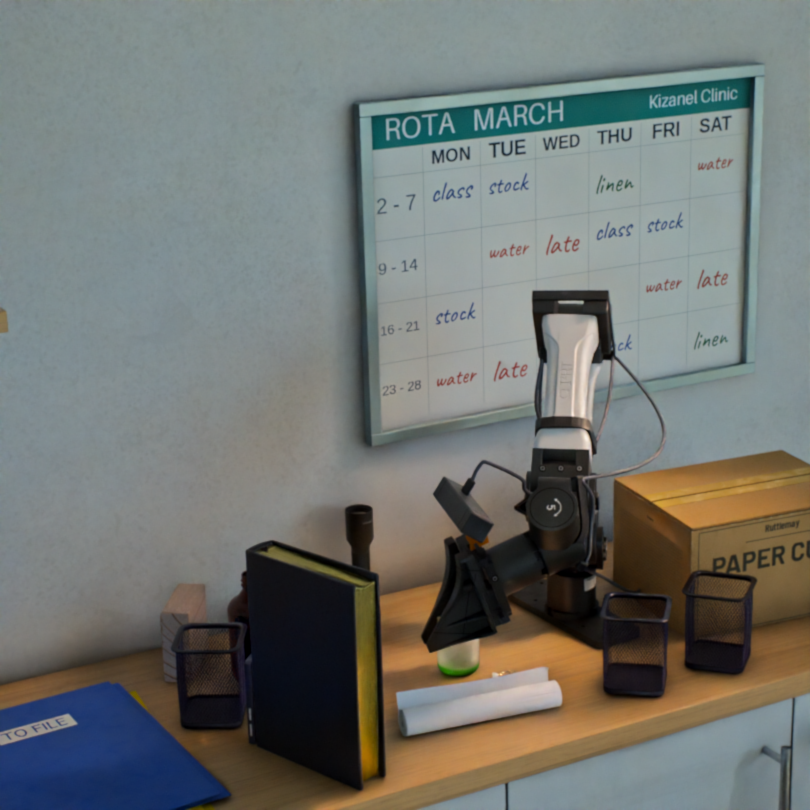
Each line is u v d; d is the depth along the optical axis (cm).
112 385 212.3
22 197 201.4
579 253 237.8
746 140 246.0
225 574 226.1
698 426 256.2
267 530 227.3
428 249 226.9
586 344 210.4
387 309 226.3
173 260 211.9
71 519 214.3
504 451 241.4
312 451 227.4
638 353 246.7
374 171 220.4
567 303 220.9
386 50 217.8
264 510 226.4
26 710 204.6
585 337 210.6
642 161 238.8
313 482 228.7
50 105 200.2
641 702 204.6
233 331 217.9
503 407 238.5
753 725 210.7
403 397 230.8
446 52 221.7
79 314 208.1
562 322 211.8
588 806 201.8
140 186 207.6
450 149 224.6
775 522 219.9
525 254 233.9
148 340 213.0
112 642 221.1
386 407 230.0
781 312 257.9
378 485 233.4
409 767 191.8
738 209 248.4
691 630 215.7
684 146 241.4
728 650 209.6
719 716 206.1
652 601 209.3
